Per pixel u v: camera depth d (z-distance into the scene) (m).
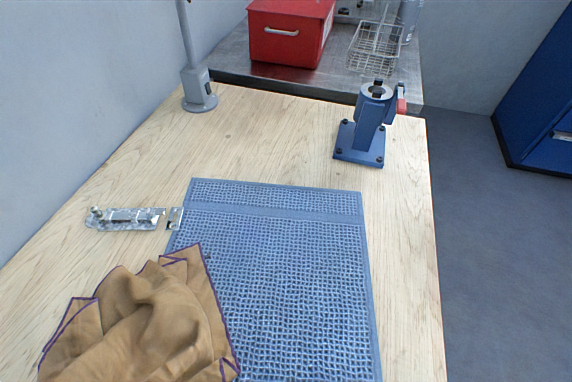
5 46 0.366
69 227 0.458
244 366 0.336
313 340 0.355
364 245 0.442
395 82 0.764
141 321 0.357
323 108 0.682
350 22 1.010
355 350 0.348
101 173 0.535
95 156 0.544
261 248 0.436
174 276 0.380
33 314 0.372
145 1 0.578
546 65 1.638
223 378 0.305
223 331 0.359
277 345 0.351
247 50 0.873
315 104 0.692
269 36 0.764
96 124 0.529
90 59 0.487
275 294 0.391
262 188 0.513
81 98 0.487
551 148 1.584
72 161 0.498
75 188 0.516
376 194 0.512
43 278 0.403
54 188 0.476
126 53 0.561
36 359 0.340
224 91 0.723
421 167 0.558
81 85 0.482
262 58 0.814
